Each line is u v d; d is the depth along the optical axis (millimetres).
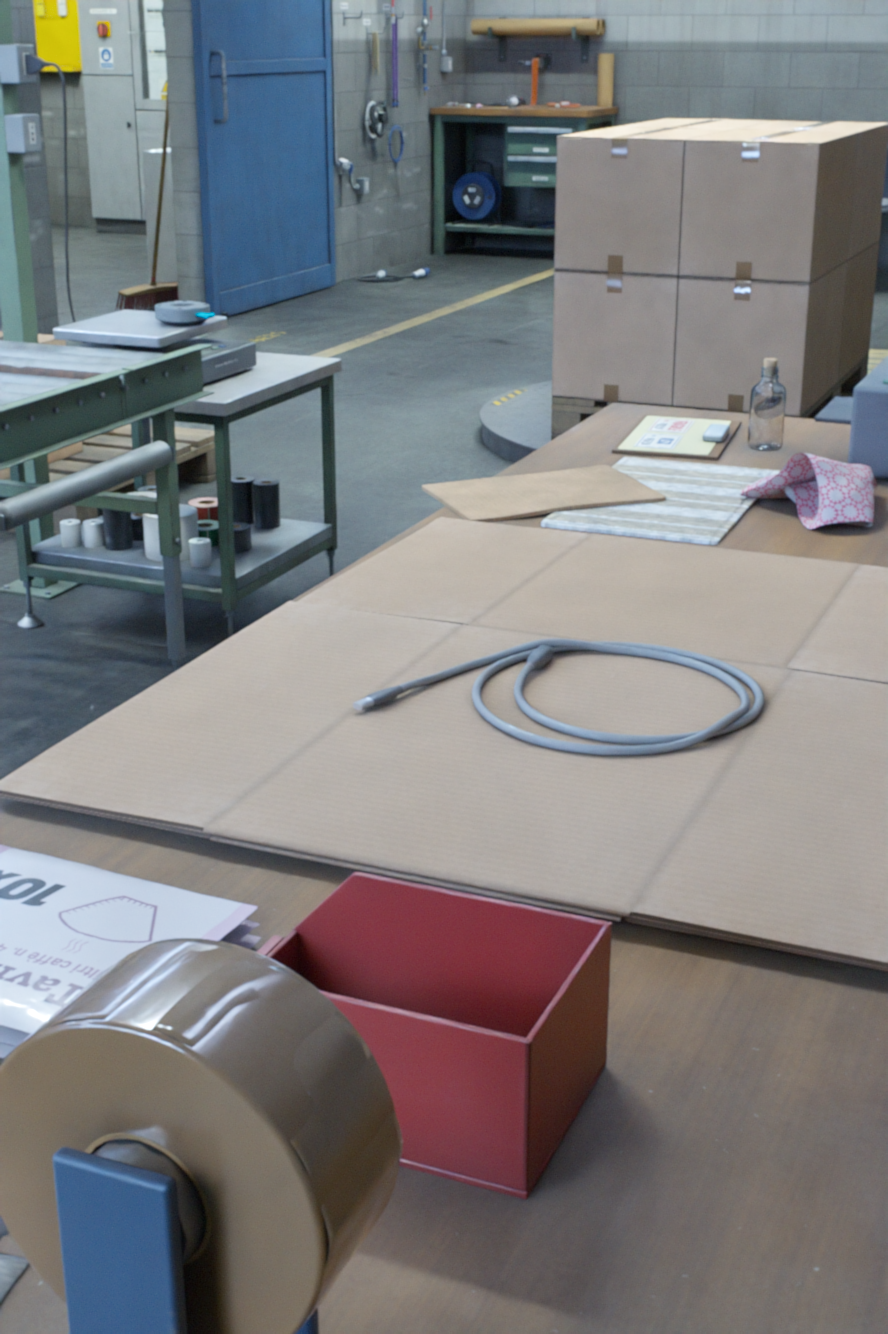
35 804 1049
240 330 8013
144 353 3520
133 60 11283
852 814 1007
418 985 809
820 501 1617
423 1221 683
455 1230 678
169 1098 445
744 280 5127
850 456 1795
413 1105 702
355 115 9449
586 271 5315
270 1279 452
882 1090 767
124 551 3999
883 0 9692
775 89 10075
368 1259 662
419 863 945
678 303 5227
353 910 809
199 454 5245
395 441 5862
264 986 467
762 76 10080
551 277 9725
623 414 2111
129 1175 440
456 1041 682
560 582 1434
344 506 5064
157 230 8457
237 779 1050
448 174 10732
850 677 1219
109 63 11358
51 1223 478
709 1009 830
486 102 10777
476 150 10904
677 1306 637
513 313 8496
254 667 1237
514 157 10197
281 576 4417
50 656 3854
